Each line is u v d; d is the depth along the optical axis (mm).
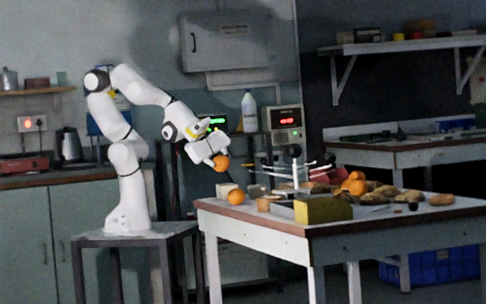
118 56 6257
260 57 6432
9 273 5556
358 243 3563
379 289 6166
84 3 6178
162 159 6373
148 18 6307
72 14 6157
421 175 6958
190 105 6416
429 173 6829
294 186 4622
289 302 6005
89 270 5696
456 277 6214
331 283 6451
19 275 5574
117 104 5916
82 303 4546
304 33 6642
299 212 3606
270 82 6566
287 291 6315
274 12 6570
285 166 6638
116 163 4516
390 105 6861
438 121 6603
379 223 3573
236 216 4099
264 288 6459
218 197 4553
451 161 6012
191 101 6417
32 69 6095
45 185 6148
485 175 7118
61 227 5636
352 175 4590
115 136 4622
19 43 6064
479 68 7066
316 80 6682
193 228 4674
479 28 6801
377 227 3571
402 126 6891
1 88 5880
